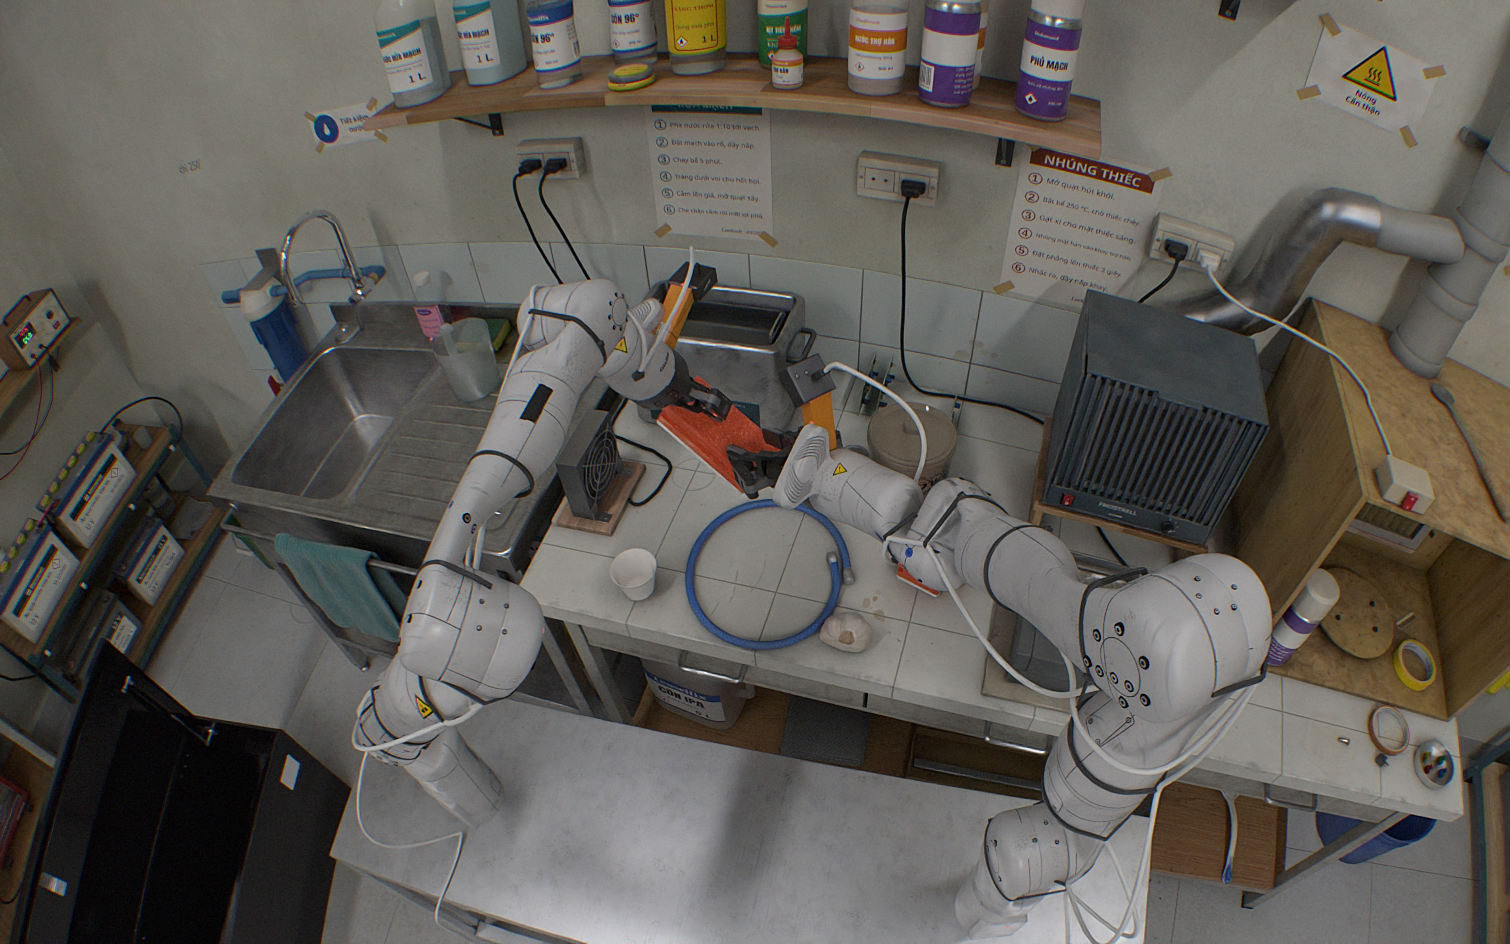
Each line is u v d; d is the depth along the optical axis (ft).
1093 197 3.439
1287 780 3.714
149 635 6.424
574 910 3.582
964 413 4.738
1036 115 2.721
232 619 6.928
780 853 3.767
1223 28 2.428
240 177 3.928
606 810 3.830
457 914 4.934
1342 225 2.766
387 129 3.635
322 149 3.753
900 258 4.084
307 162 3.845
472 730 3.996
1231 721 1.720
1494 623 3.459
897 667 3.900
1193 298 3.611
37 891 3.241
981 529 2.223
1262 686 3.913
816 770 3.973
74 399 5.501
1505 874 5.632
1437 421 3.068
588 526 4.206
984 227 3.781
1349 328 3.356
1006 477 4.501
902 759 5.907
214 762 5.412
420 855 3.651
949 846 3.807
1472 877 5.980
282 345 5.071
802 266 4.264
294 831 5.215
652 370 2.688
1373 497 2.765
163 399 5.915
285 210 4.226
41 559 4.750
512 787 3.859
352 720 6.460
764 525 4.280
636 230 4.226
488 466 1.970
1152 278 3.752
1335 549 4.349
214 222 4.314
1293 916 5.881
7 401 4.169
